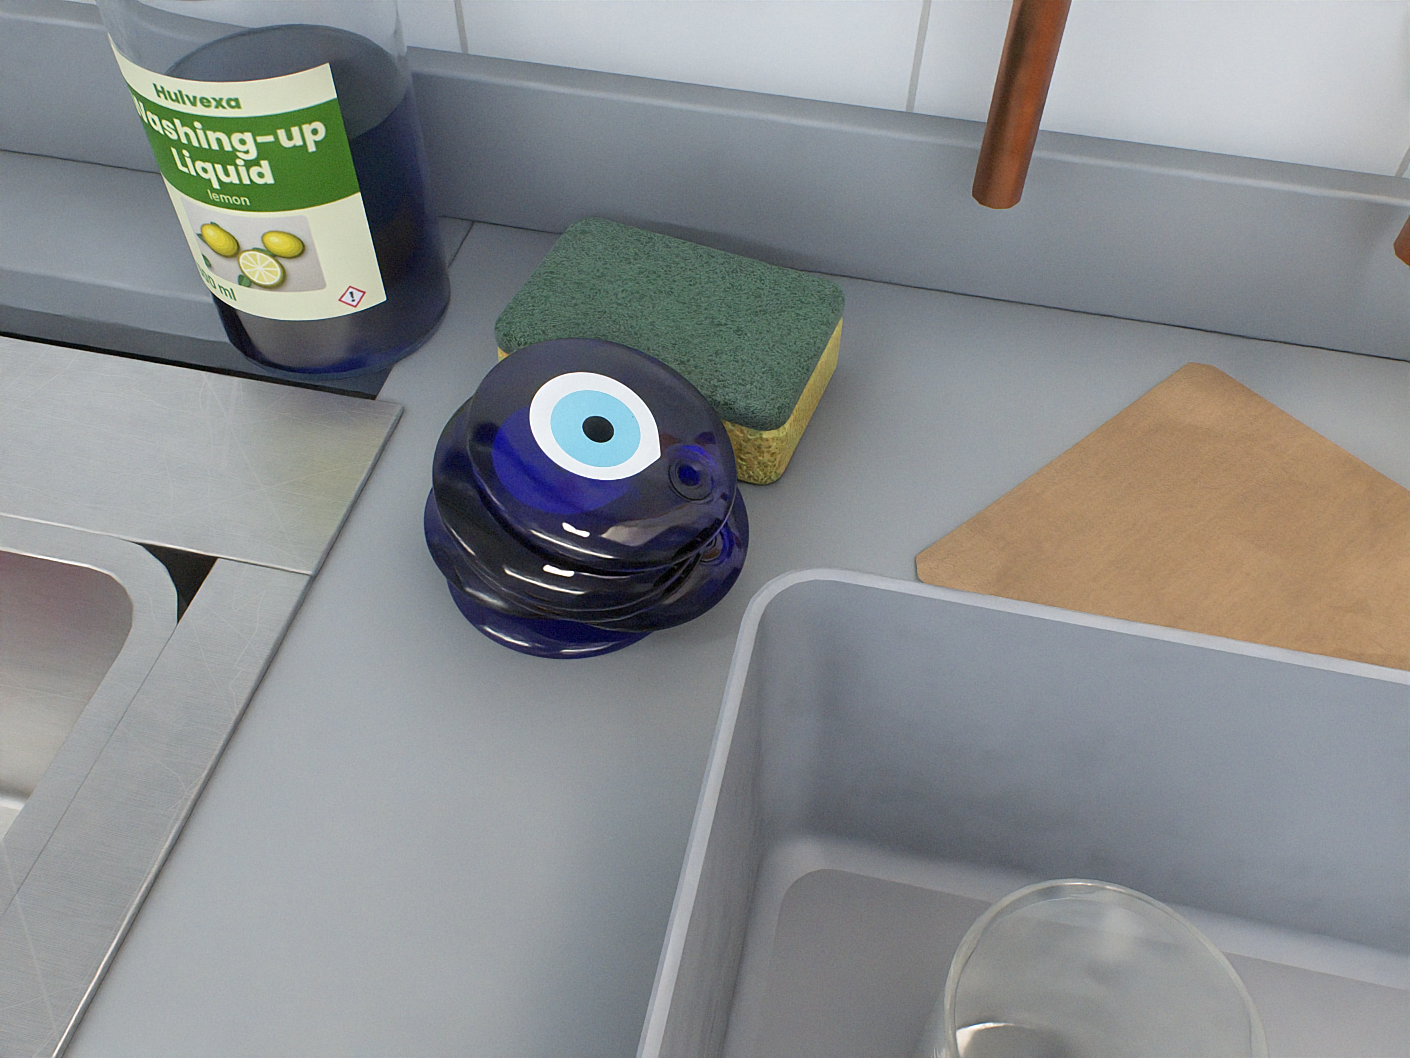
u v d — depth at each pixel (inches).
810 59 15.04
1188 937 10.85
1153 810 9.89
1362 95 13.91
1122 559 13.73
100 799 11.61
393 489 14.30
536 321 14.33
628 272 14.93
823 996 10.49
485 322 16.19
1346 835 9.57
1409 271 14.91
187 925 10.97
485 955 10.83
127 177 18.13
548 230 17.36
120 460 14.37
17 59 17.07
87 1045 10.30
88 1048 10.29
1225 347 16.08
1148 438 14.90
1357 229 14.63
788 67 15.18
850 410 15.24
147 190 17.93
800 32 14.80
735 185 16.08
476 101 15.96
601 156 16.19
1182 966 10.70
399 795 11.81
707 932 8.00
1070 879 10.94
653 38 15.28
